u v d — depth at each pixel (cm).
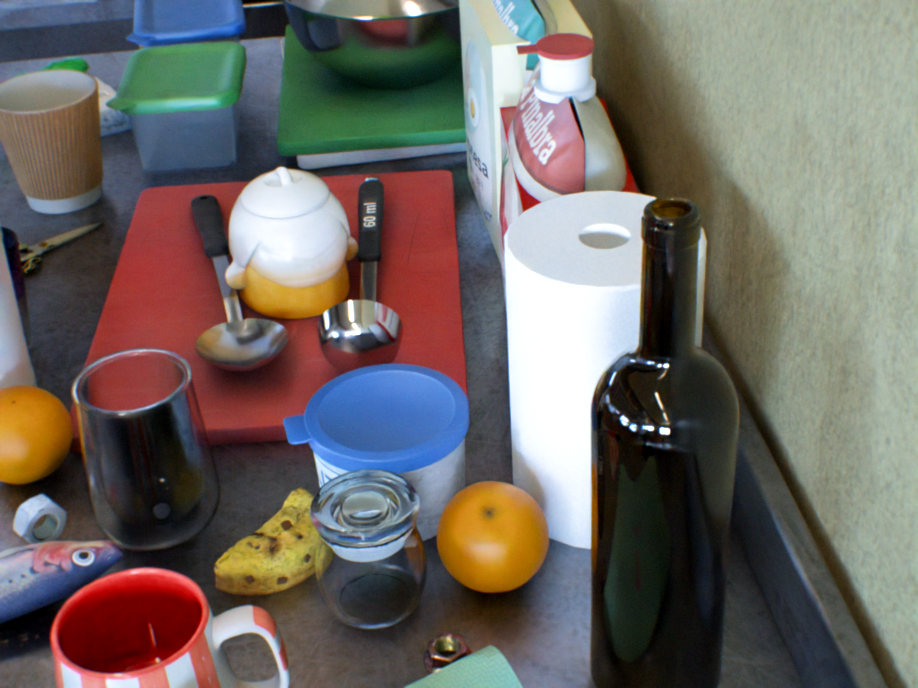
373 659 87.5
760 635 87.6
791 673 84.9
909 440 70.8
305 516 95.1
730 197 97.9
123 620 85.0
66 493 102.5
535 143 100.9
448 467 94.2
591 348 85.9
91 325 121.2
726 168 98.1
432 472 93.2
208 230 127.0
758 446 91.6
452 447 93.1
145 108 139.0
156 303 120.7
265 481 102.5
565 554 94.5
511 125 108.4
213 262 123.0
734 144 95.6
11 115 131.5
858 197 74.1
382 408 95.9
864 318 75.1
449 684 82.6
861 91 72.2
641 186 125.7
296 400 108.0
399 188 135.9
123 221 136.5
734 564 92.9
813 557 82.8
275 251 114.0
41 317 122.7
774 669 85.2
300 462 104.1
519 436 93.9
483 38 118.5
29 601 90.1
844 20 73.4
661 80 114.1
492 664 83.6
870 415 75.8
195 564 95.5
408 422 94.4
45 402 101.7
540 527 89.4
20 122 131.6
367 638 89.0
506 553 88.0
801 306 85.3
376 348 106.6
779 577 86.1
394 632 89.3
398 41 142.6
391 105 148.2
